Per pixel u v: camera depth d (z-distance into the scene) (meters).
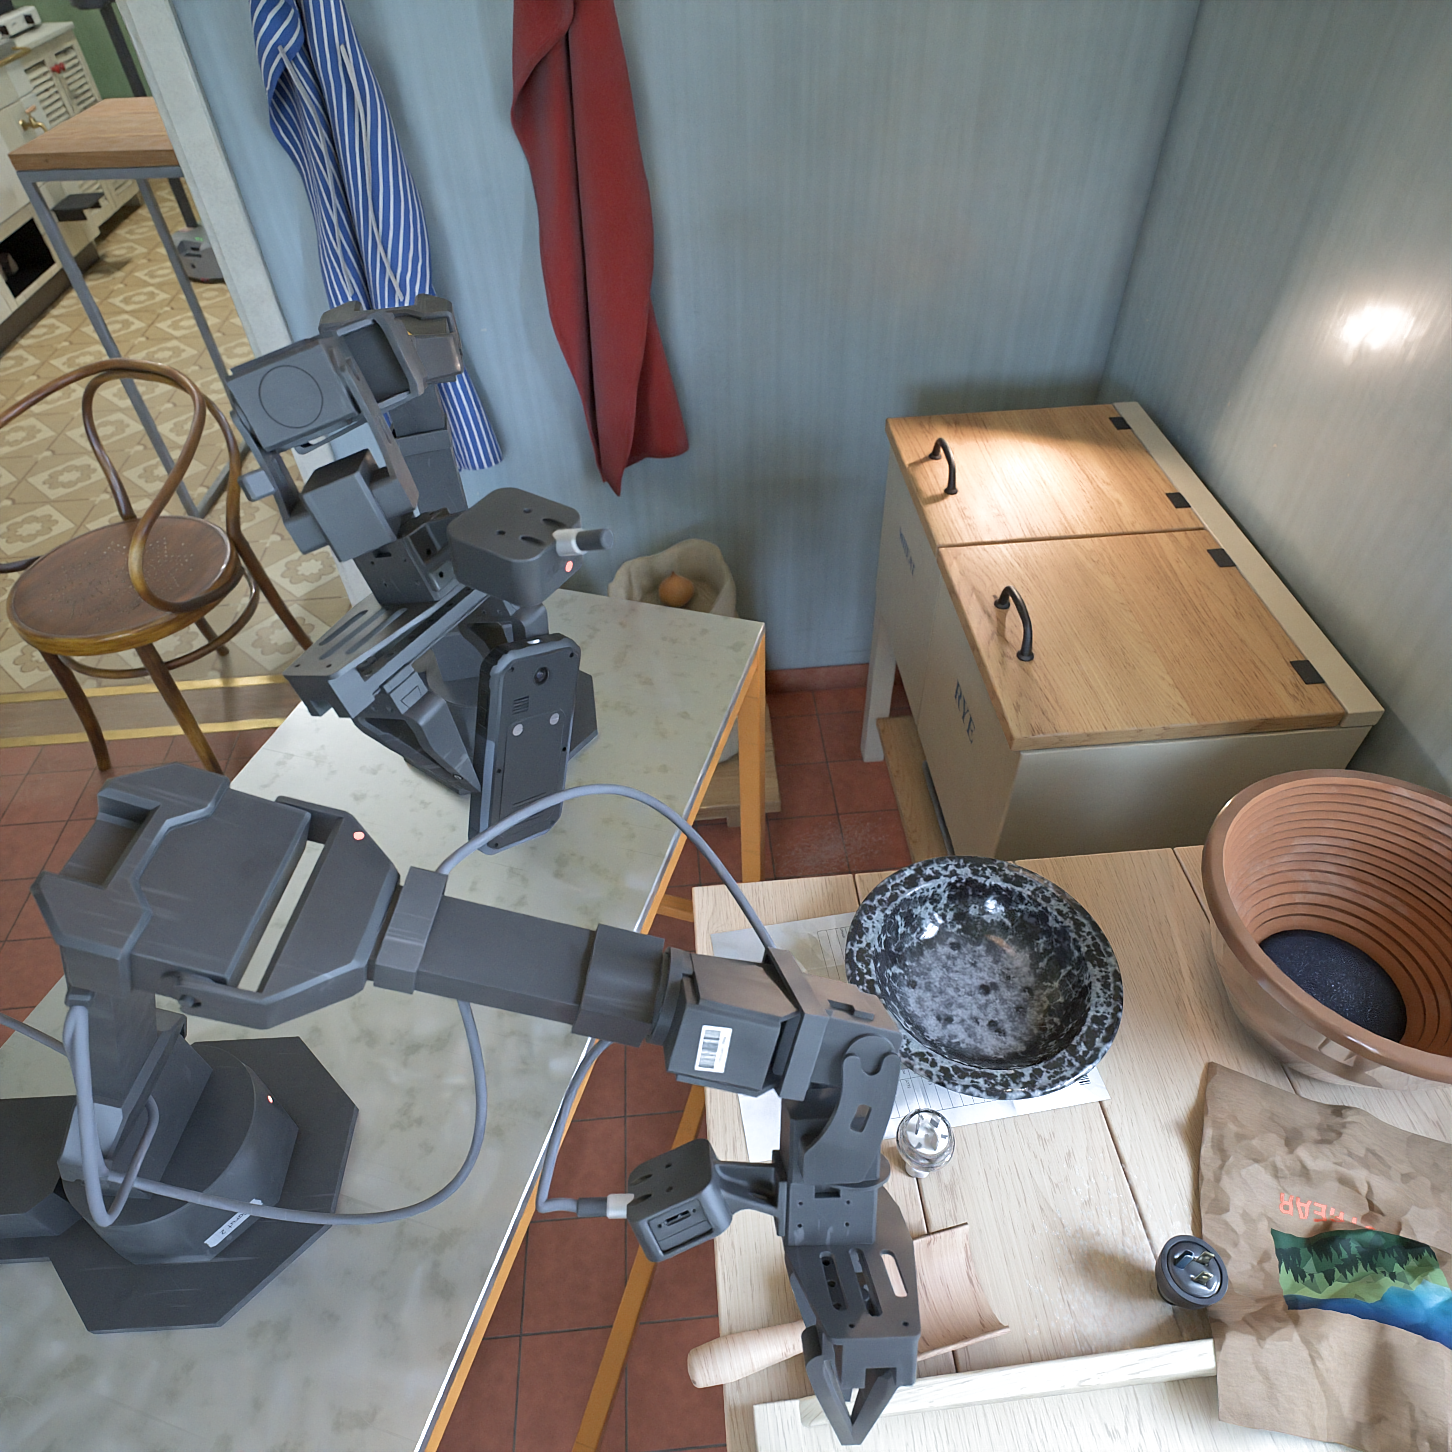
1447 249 0.971
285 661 2.405
